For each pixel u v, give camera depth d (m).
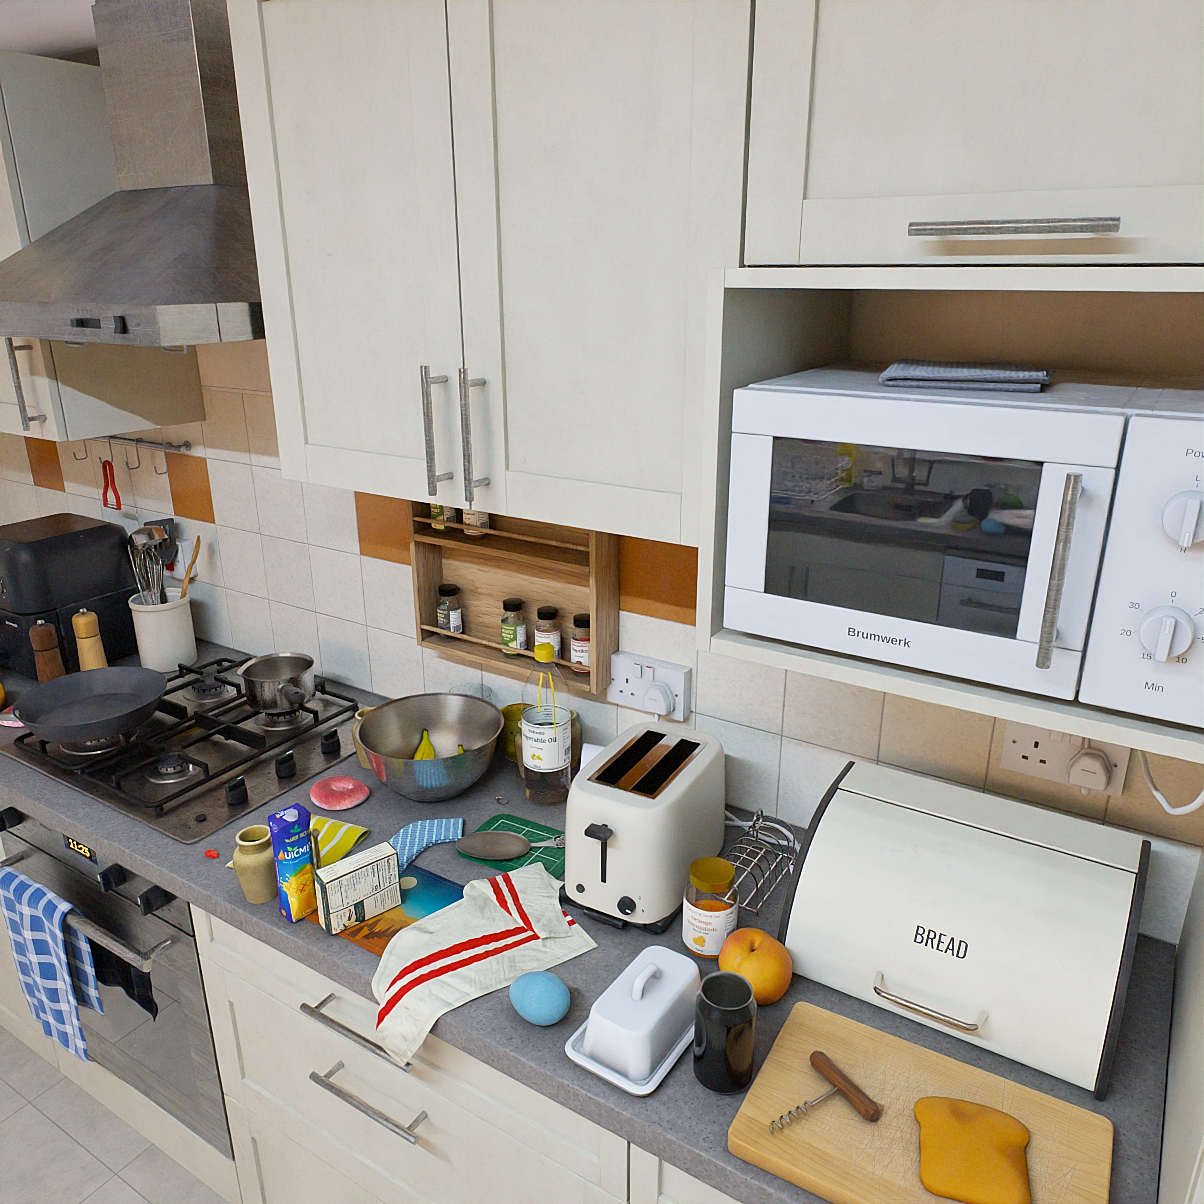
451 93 1.100
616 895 1.254
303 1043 1.398
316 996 1.355
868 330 1.228
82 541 2.033
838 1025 1.085
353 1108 1.389
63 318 1.373
